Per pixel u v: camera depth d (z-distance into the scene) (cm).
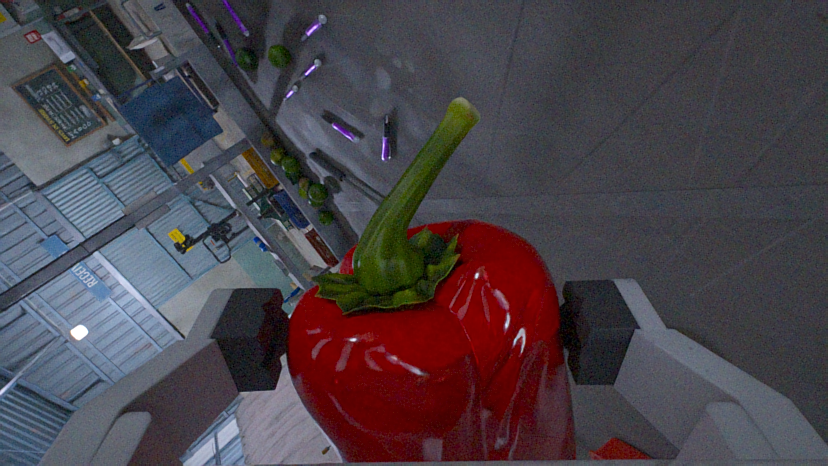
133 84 760.6
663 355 8.2
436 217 89.0
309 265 909.4
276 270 888.6
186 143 140.2
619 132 43.0
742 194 37.7
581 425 102.9
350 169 109.9
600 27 37.7
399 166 86.6
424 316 8.6
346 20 67.2
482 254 9.1
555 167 53.0
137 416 7.3
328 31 73.5
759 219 38.1
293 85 100.9
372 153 92.7
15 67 692.9
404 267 9.3
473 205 74.0
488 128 57.9
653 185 44.0
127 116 133.0
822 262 36.4
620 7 35.4
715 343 51.9
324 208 158.0
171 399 8.3
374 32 63.6
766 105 32.1
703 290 48.0
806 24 27.7
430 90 62.3
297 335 9.2
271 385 9.8
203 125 143.9
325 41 76.6
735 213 39.3
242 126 144.1
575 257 61.8
